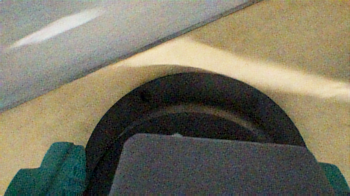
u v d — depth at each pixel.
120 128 0.224
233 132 0.184
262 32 0.224
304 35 0.223
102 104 0.233
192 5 0.461
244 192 0.079
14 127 0.237
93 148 0.226
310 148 0.228
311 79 0.225
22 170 0.165
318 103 0.226
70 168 0.170
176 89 0.220
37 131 0.236
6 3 0.145
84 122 0.234
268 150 0.095
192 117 0.185
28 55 0.300
